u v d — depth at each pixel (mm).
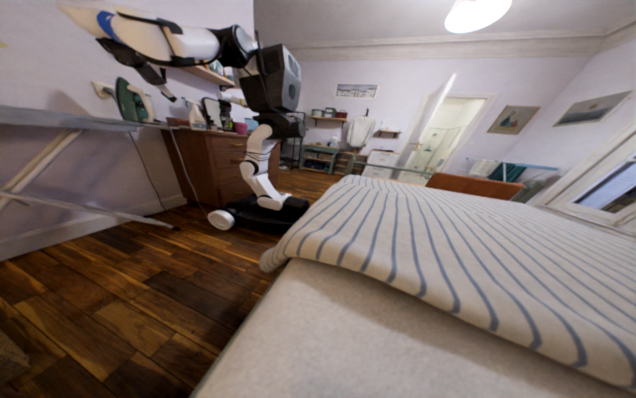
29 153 659
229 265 791
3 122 424
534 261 396
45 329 481
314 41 2467
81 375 405
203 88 1190
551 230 614
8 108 428
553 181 1817
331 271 341
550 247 478
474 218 642
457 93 2386
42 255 722
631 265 433
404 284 271
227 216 1001
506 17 1673
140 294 610
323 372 189
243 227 1123
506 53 2062
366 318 253
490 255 399
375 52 2447
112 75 786
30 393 371
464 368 206
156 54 420
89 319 517
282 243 417
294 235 403
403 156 2756
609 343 211
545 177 1909
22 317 502
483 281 303
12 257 695
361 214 548
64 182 763
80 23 411
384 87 2643
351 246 341
